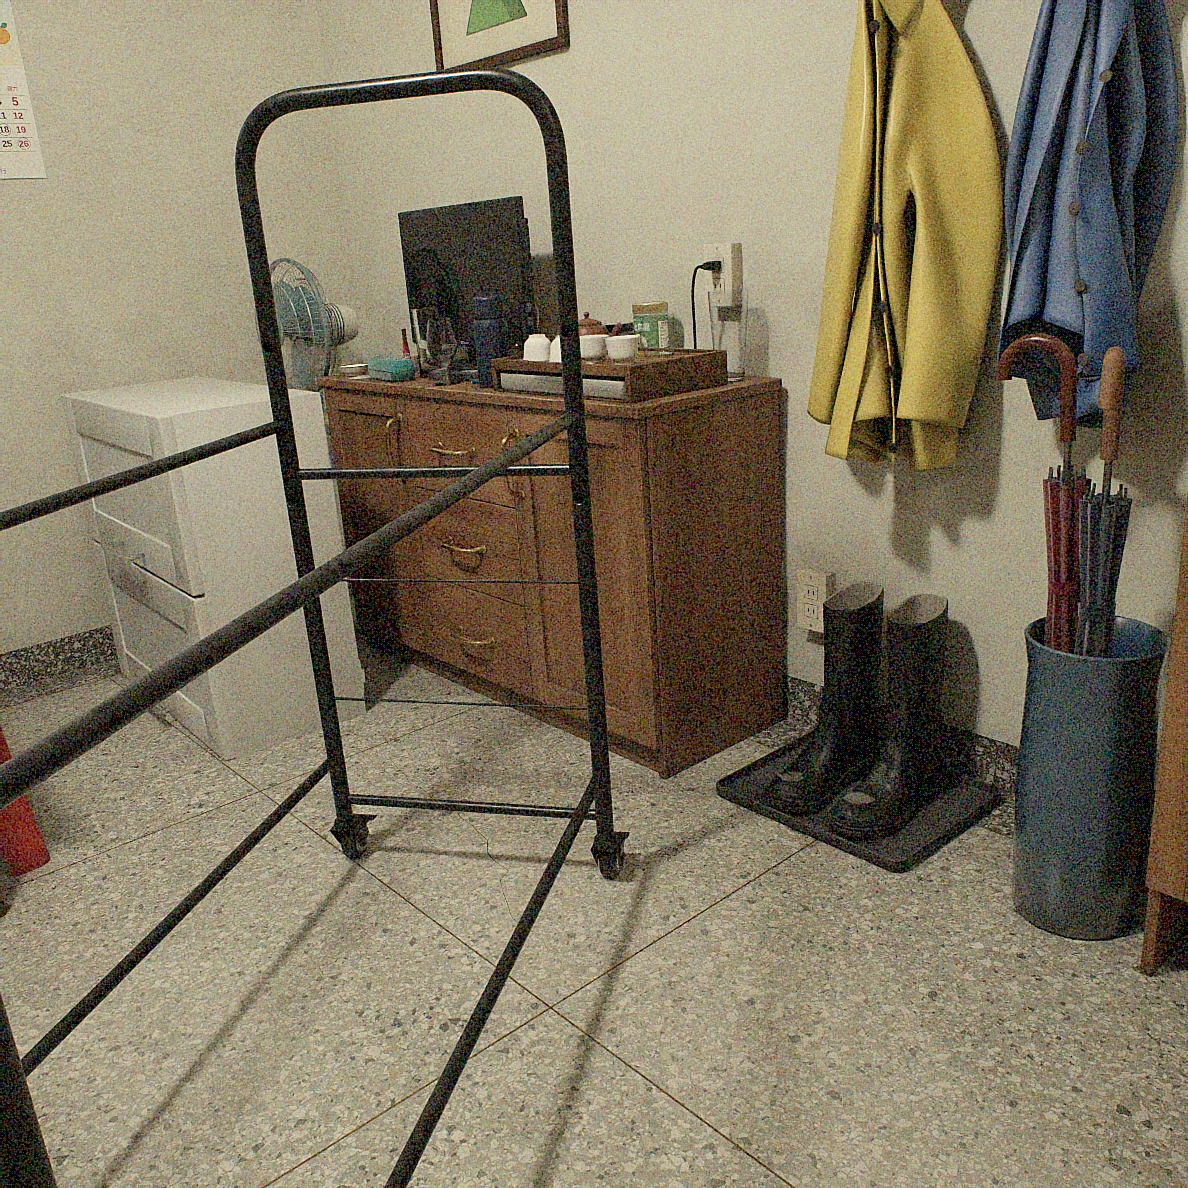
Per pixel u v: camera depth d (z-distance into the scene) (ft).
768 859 6.095
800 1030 4.774
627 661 6.986
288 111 5.040
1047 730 5.019
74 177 9.049
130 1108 4.594
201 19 9.468
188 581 7.368
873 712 6.836
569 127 7.999
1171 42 4.865
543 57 8.016
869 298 5.820
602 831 5.853
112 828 6.951
